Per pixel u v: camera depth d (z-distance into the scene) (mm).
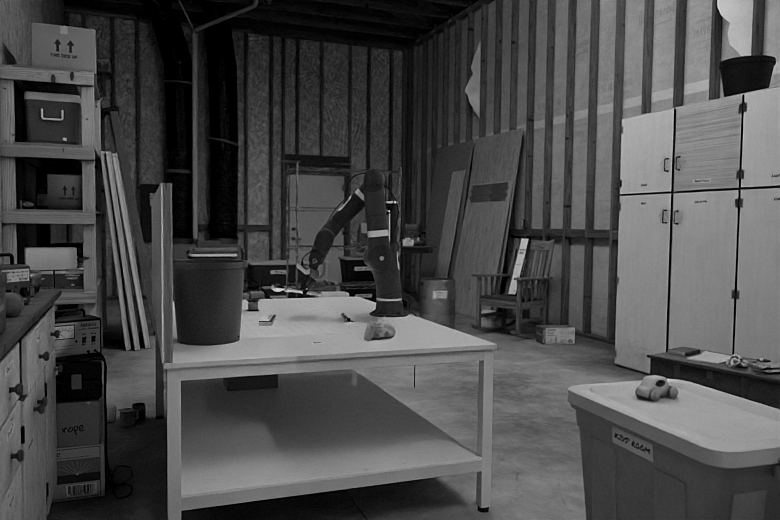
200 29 9997
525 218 8382
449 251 9728
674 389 1897
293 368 2491
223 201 10434
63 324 2948
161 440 3687
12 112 5007
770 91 4391
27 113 5131
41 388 2326
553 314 7994
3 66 4937
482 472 2798
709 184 4859
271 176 11171
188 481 2496
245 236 11070
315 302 4169
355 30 11027
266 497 2481
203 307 2645
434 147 10977
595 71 7183
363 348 2647
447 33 10513
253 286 7846
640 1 6593
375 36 11840
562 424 4080
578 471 3298
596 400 1838
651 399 1864
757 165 4486
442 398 4658
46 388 2459
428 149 11309
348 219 3575
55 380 2751
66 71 5089
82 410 2882
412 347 2682
